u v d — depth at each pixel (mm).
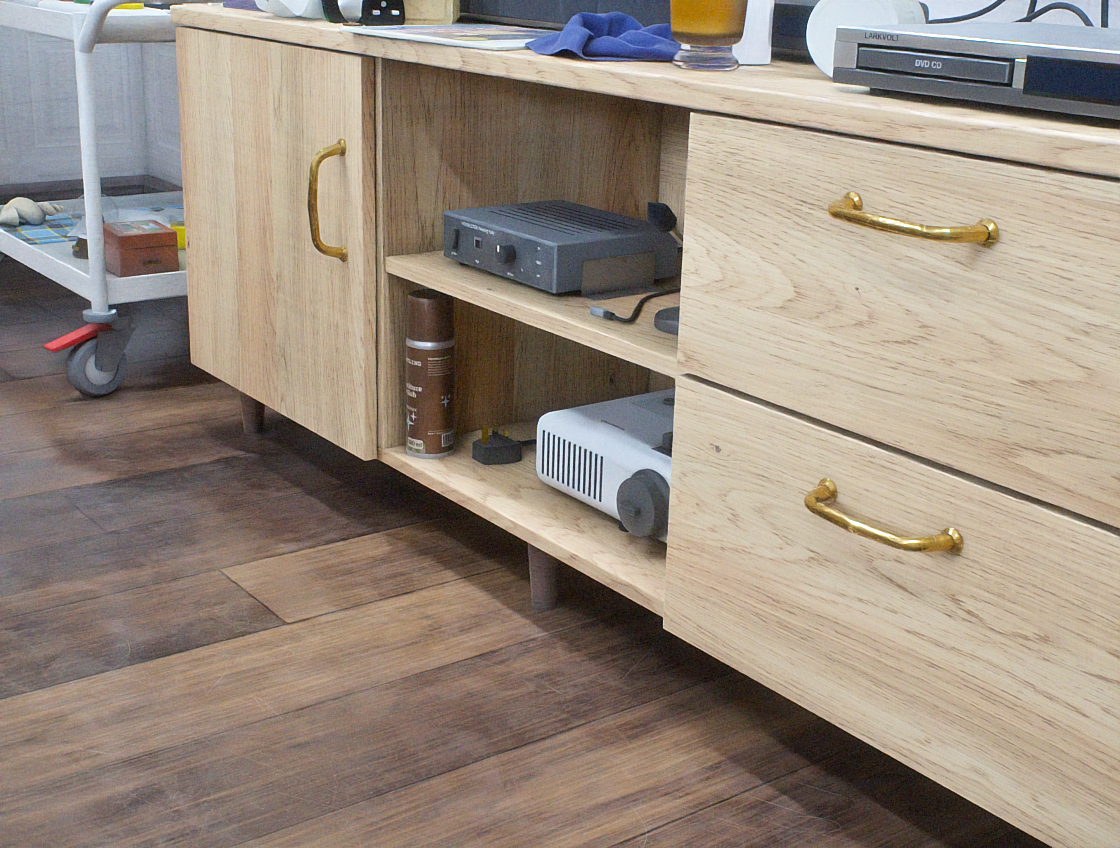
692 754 1437
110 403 2411
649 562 1572
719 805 1355
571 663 1607
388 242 1811
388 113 1766
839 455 1234
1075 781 1098
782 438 1284
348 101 1776
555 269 1616
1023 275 1064
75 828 1290
